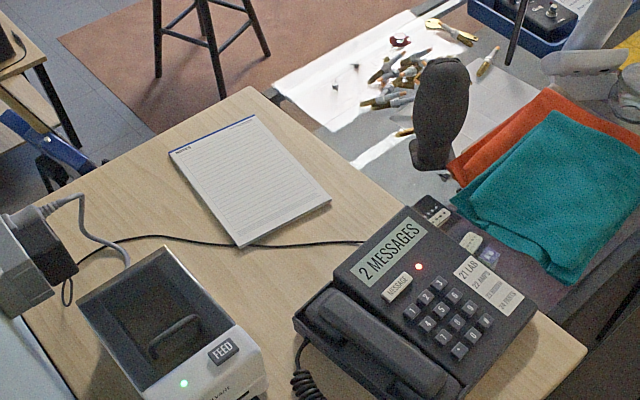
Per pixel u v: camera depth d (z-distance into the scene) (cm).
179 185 86.7
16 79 228.0
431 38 257.1
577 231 76.8
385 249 72.5
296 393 65.7
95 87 243.8
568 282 74.5
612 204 79.4
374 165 213.9
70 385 68.8
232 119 94.8
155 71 244.0
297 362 68.1
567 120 87.3
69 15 275.1
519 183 82.7
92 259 79.2
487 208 81.2
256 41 259.1
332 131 224.9
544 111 90.1
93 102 238.3
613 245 171.3
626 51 90.3
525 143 85.3
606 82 94.4
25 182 213.4
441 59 75.8
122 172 88.5
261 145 90.1
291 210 82.1
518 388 67.1
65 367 70.0
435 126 79.8
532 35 99.5
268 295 75.2
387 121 227.4
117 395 67.8
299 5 274.6
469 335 66.7
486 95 96.6
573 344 70.1
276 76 244.6
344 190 85.3
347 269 70.7
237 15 271.1
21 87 225.1
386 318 68.1
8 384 35.8
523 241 78.2
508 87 97.6
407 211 75.7
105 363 70.2
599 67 91.3
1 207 206.6
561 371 68.2
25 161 219.6
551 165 83.8
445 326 67.9
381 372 64.9
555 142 85.4
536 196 81.3
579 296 74.9
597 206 79.0
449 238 74.1
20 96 222.0
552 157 84.3
